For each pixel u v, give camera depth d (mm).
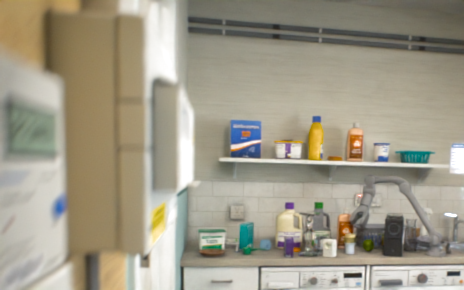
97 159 499
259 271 2712
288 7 3109
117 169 504
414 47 3247
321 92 3200
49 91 342
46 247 337
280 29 3080
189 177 739
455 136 3409
